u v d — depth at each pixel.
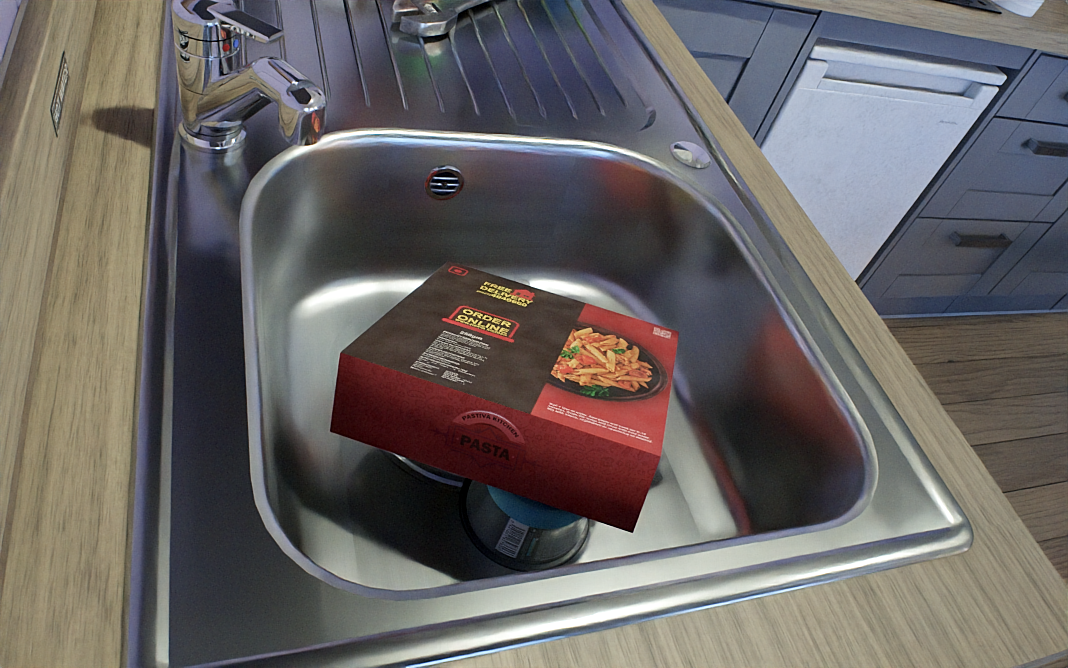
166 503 0.364
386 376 0.480
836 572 0.440
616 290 0.772
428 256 0.712
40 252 0.419
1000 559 0.485
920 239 1.819
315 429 0.588
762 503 0.620
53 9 0.471
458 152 0.642
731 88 1.313
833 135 1.461
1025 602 0.467
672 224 0.709
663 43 0.863
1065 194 1.844
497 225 0.712
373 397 0.488
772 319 0.610
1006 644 0.442
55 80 0.469
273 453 0.507
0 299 0.346
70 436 0.374
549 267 0.764
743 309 0.643
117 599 0.331
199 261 0.470
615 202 0.719
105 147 0.515
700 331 0.699
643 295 0.761
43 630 0.315
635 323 0.645
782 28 1.235
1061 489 1.911
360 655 0.341
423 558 0.544
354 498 0.561
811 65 1.312
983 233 1.876
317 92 0.444
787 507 0.591
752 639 0.401
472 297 0.610
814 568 0.438
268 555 0.362
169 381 0.408
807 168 1.514
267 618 0.343
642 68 0.806
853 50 1.326
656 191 0.700
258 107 0.483
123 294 0.439
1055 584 0.483
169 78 0.578
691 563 0.421
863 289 1.921
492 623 0.367
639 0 0.928
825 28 1.264
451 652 0.353
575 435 0.468
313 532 0.531
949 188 1.694
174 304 0.443
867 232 1.737
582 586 0.395
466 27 0.771
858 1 1.208
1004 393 2.112
